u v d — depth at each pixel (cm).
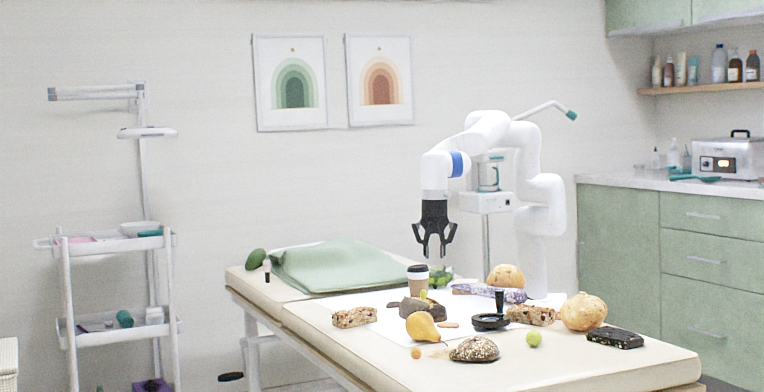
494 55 410.1
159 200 353.3
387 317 236.7
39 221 335.9
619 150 442.2
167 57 350.9
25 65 330.3
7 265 332.4
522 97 417.6
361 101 383.8
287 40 368.8
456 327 221.3
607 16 430.1
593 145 435.7
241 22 361.8
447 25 399.4
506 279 245.5
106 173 344.5
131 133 306.9
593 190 418.9
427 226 246.1
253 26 363.9
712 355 354.3
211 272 363.6
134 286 351.6
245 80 364.0
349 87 380.6
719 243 346.1
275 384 377.9
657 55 445.0
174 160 354.6
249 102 365.3
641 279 391.2
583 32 428.9
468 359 190.6
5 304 333.0
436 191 242.9
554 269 431.3
